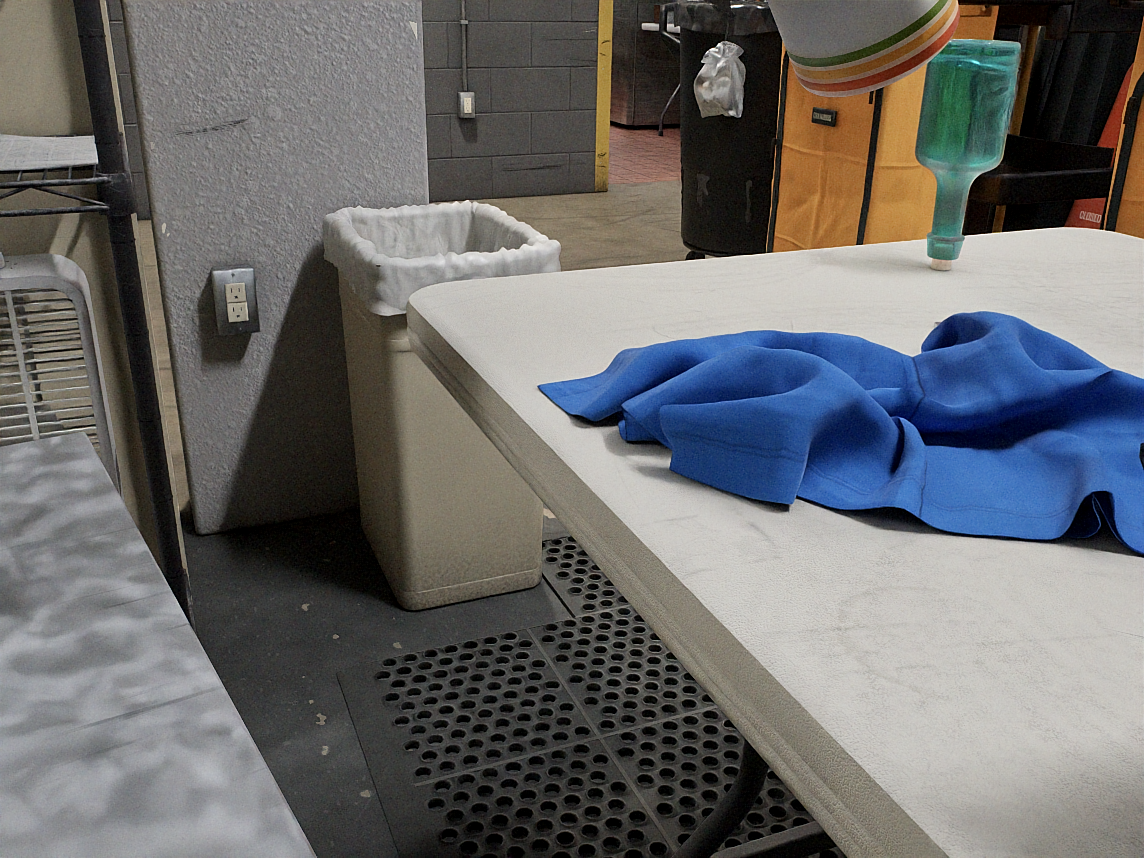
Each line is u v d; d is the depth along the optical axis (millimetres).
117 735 529
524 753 1422
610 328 763
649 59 7598
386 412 1623
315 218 1846
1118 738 349
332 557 1922
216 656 1635
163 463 1213
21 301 1230
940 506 499
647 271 918
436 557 1729
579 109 5187
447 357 737
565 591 1806
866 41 310
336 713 1511
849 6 303
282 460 1986
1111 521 472
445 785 1371
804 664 385
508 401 632
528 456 602
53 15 1330
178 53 1671
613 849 1279
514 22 4913
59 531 725
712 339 591
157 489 1219
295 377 1937
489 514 1737
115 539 715
